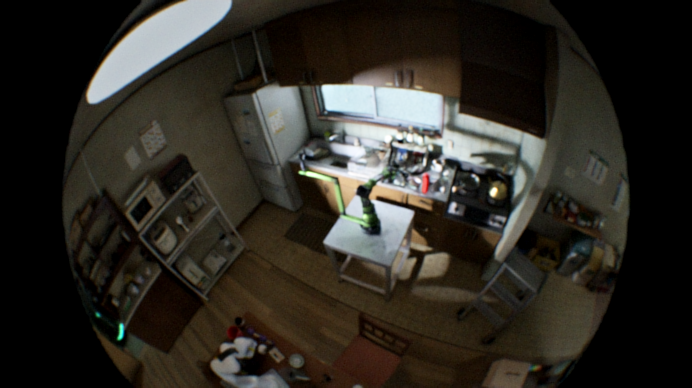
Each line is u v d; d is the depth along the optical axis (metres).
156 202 1.507
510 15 0.675
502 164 1.794
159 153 1.721
